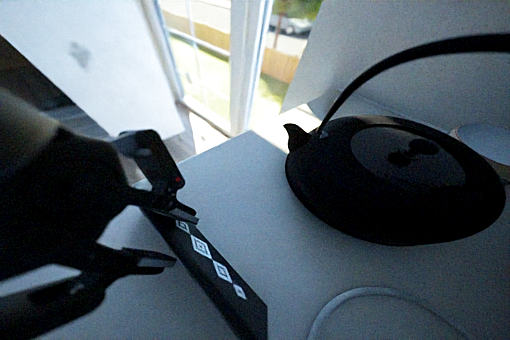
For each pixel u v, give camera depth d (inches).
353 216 5.40
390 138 6.49
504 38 3.01
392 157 5.87
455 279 6.21
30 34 20.32
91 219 3.23
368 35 10.84
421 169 5.60
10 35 19.55
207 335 5.10
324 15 11.70
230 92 40.23
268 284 5.92
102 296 3.42
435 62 9.66
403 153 5.86
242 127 47.90
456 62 9.15
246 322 4.02
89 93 28.62
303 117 11.75
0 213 2.33
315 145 6.49
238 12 25.30
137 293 5.64
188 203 7.62
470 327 5.42
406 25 9.50
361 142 6.38
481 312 5.66
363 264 6.40
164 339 5.02
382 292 5.73
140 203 3.80
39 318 2.67
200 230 6.93
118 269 3.66
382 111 12.53
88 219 3.19
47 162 2.69
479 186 5.28
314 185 6.06
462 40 3.21
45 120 2.35
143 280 5.86
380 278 6.14
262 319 4.64
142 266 4.36
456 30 8.50
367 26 10.60
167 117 42.56
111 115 33.76
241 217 7.32
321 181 5.83
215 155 9.39
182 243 5.03
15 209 2.44
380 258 6.54
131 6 23.54
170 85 61.78
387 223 4.98
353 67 12.53
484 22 7.85
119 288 5.70
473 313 5.64
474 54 8.60
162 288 5.74
